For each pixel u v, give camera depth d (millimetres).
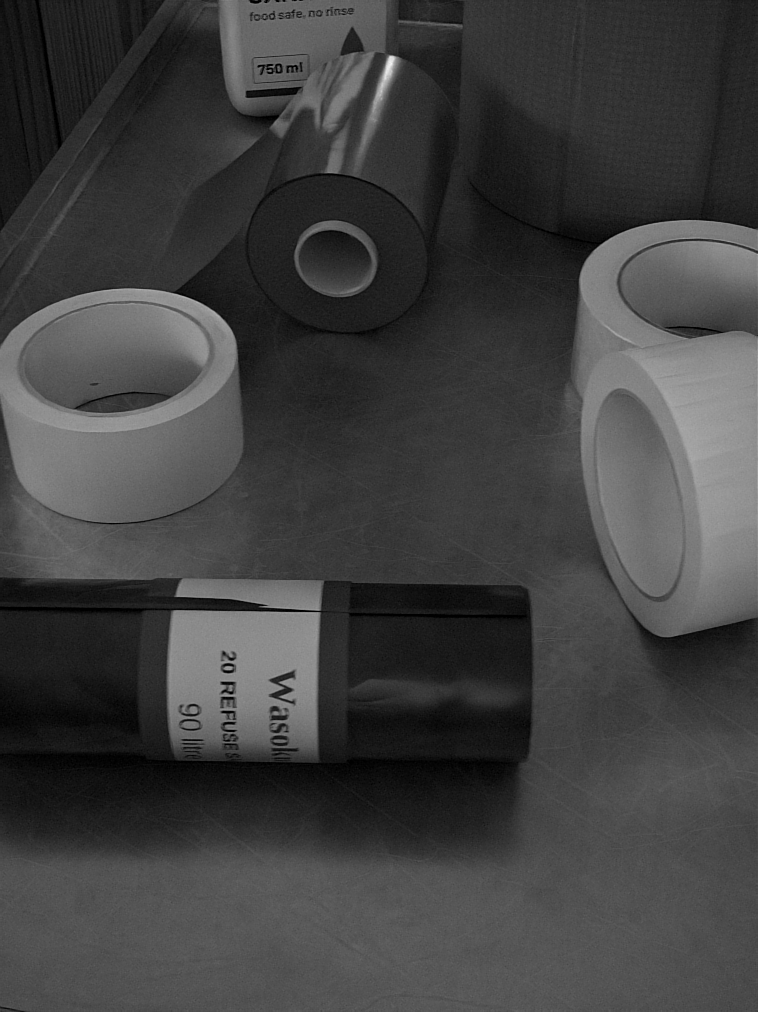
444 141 751
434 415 687
